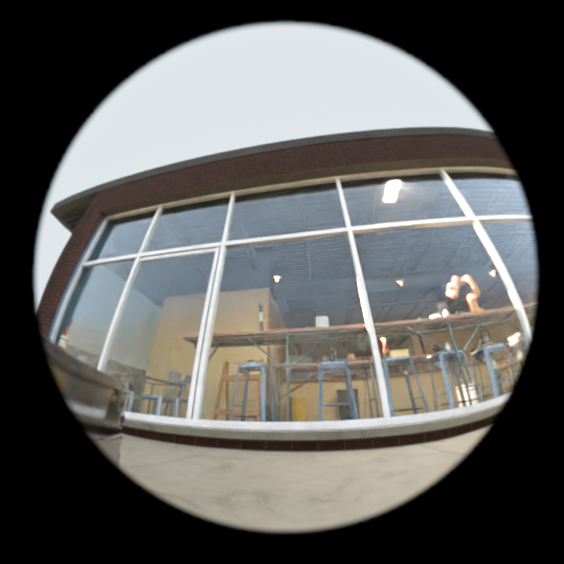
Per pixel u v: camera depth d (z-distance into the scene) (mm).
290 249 6192
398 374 5673
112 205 3844
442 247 6137
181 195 3676
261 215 5117
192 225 5335
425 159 3119
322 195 4671
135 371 4695
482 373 5318
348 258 6517
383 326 2243
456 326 2339
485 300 9325
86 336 3607
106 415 497
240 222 5214
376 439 1507
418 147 3298
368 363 3821
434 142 3331
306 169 3362
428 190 4499
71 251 3353
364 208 4947
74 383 332
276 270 7036
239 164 3753
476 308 2226
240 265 6283
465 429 1404
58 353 266
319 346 13877
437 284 5843
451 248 6114
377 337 2438
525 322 1832
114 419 546
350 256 6498
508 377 3587
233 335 2428
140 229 5314
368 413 5404
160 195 3673
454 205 4800
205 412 4380
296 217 5142
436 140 3358
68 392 305
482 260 6675
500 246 5948
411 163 3193
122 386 597
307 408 5705
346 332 2382
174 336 5418
